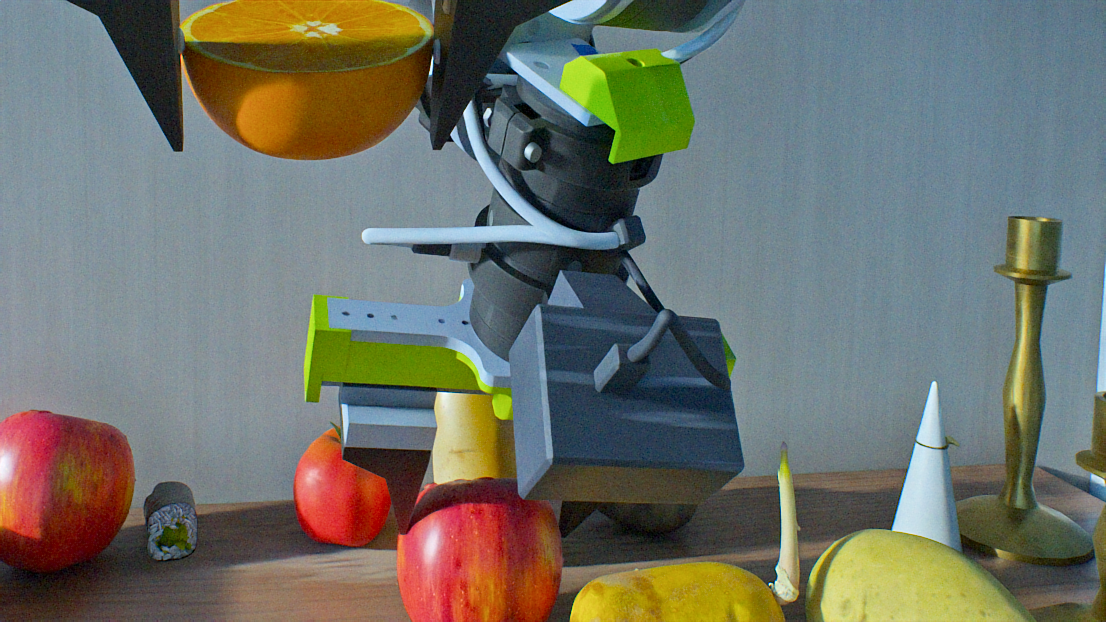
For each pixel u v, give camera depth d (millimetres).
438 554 437
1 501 514
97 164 601
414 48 272
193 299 618
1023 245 583
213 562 549
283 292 628
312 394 402
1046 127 713
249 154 617
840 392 703
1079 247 727
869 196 693
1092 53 714
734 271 680
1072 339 732
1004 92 705
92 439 533
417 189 637
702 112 666
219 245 618
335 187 628
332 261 631
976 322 717
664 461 300
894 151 694
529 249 375
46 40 590
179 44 257
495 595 433
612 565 556
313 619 493
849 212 692
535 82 366
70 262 604
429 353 405
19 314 601
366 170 630
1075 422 739
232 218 618
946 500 568
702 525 611
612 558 563
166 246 613
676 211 669
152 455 622
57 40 591
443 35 268
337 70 255
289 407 635
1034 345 591
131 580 529
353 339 395
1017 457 597
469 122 370
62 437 524
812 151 683
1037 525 584
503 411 398
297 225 626
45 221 599
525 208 363
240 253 621
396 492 433
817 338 696
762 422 694
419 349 404
